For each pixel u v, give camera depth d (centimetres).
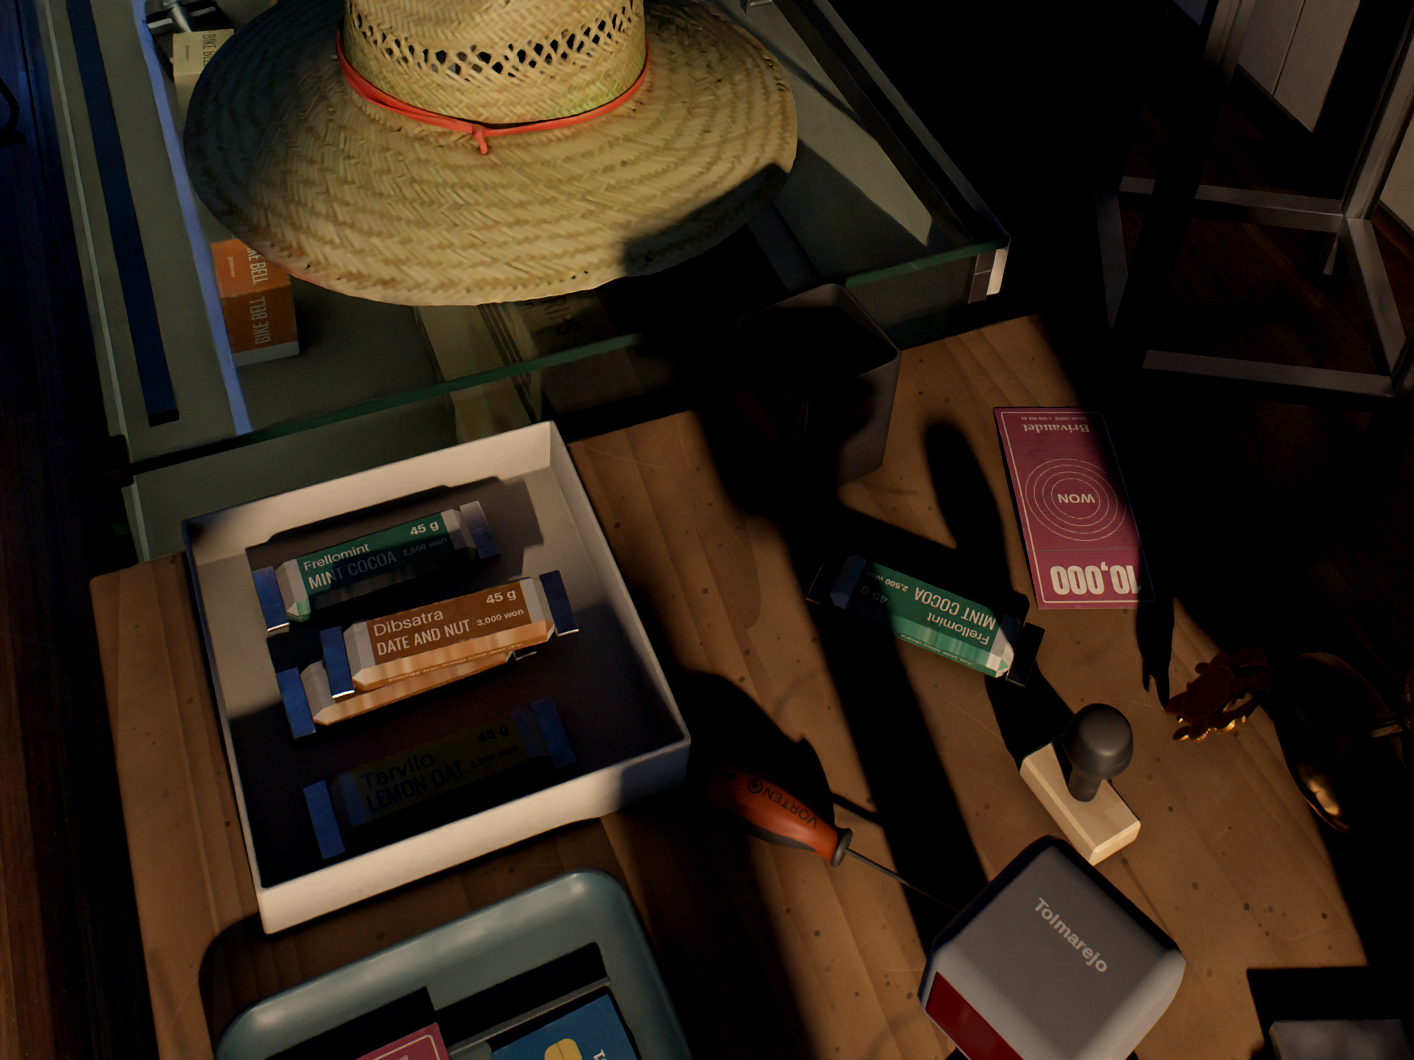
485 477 94.5
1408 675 78.9
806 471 93.7
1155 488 98.7
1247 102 287.8
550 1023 71.5
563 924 75.7
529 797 76.6
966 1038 57.9
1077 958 57.8
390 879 75.7
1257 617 92.1
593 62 104.9
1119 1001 56.8
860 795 82.1
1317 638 91.3
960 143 272.9
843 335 97.9
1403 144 251.2
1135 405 103.8
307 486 89.2
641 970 73.8
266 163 104.7
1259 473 222.8
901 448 99.6
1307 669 82.7
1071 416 102.5
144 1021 158.9
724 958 75.4
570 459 92.1
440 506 93.2
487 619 84.2
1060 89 286.6
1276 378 217.7
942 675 87.7
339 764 80.8
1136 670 88.9
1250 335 243.1
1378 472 224.5
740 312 101.2
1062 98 284.6
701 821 80.4
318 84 108.7
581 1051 70.7
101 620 86.4
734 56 118.4
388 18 102.3
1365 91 256.6
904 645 89.0
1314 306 249.0
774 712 85.3
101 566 197.7
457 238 100.5
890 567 91.2
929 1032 73.6
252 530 89.2
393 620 83.7
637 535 93.2
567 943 75.0
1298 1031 73.8
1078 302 110.6
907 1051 72.9
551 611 85.6
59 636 190.1
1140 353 215.4
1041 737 85.3
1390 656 201.8
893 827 80.9
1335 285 253.0
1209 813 82.8
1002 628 88.4
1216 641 90.7
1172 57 296.6
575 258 101.1
